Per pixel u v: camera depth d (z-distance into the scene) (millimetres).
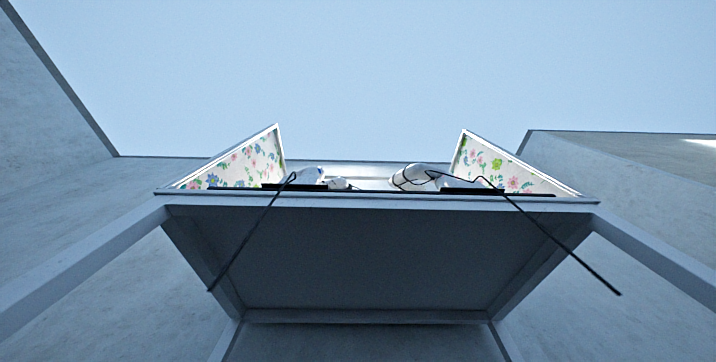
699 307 1185
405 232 688
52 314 1060
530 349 979
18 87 2083
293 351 947
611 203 1849
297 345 968
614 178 1834
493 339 1012
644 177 1641
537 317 1111
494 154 1110
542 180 815
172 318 1059
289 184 644
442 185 735
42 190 2100
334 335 1009
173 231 612
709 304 382
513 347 891
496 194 653
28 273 357
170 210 563
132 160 2833
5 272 1266
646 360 952
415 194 616
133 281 1235
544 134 2554
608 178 1878
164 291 1185
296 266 799
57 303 1110
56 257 388
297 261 780
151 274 1280
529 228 680
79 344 949
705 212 1348
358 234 693
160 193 587
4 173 2018
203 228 672
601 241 1651
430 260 781
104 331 999
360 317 981
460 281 869
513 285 854
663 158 1864
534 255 759
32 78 2170
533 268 761
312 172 832
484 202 606
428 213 575
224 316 1074
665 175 1529
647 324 1094
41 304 341
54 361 893
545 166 2518
